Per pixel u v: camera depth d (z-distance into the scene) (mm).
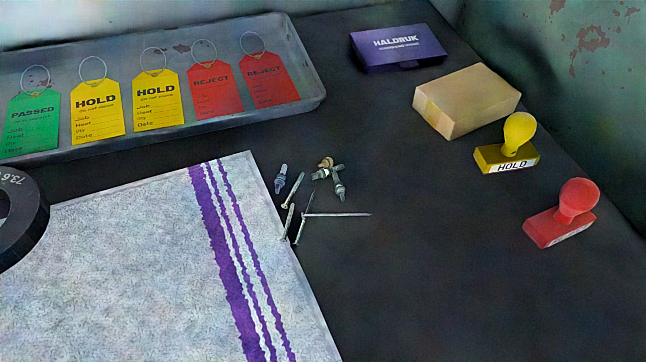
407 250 427
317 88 546
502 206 462
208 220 441
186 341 366
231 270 407
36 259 411
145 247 420
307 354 361
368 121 540
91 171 484
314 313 382
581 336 378
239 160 491
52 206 449
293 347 364
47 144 500
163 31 609
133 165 490
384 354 366
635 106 502
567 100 592
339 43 641
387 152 508
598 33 526
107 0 603
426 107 530
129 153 501
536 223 428
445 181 482
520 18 640
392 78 592
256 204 454
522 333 379
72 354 359
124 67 592
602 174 566
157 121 526
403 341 373
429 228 444
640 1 471
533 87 646
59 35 617
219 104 547
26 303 385
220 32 633
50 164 489
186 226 436
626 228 447
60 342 365
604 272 416
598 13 520
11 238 400
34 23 597
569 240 437
